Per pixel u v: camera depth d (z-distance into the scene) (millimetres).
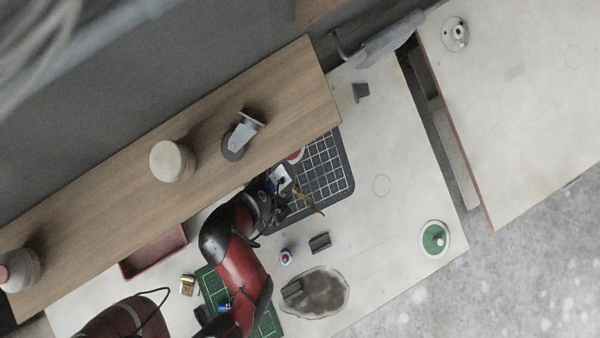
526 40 2362
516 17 2364
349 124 2357
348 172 2352
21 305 1728
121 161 1735
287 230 2351
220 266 1781
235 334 1726
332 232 2351
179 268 2349
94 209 1733
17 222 1732
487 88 2359
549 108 2358
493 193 2353
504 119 2358
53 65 769
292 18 1509
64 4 468
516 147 2356
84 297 2347
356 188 2354
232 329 1731
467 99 2359
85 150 1510
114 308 1862
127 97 1310
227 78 1707
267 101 1737
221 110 1737
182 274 2339
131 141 1727
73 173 1661
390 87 2359
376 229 2351
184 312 2346
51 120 1145
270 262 2349
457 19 2357
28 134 1137
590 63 2361
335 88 2359
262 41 1550
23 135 1124
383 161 2355
